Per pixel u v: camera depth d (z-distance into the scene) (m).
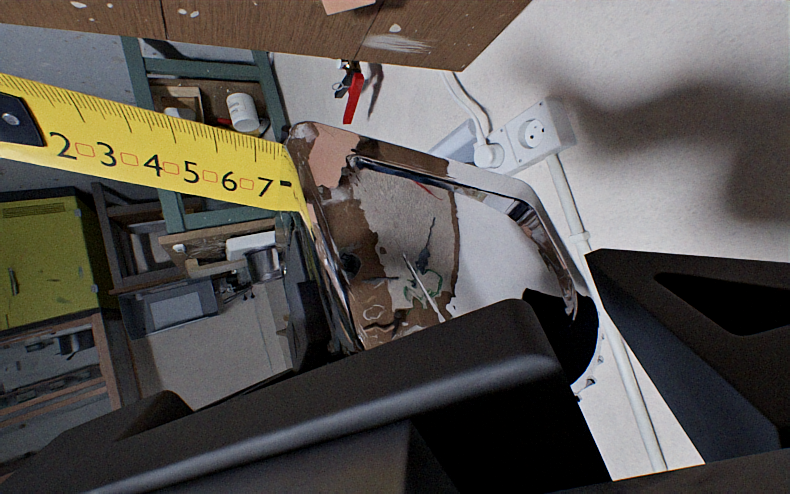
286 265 0.085
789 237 0.285
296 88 1.245
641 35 0.341
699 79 0.312
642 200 0.371
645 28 0.337
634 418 0.431
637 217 0.379
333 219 0.062
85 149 0.083
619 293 0.060
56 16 0.269
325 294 0.053
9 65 1.205
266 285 3.003
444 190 0.084
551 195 0.463
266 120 1.616
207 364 2.745
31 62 1.219
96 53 1.263
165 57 1.376
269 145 0.085
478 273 0.067
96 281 2.100
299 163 0.071
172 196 1.087
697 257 0.055
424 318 0.054
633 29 0.346
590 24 0.378
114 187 2.336
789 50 0.264
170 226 1.065
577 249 0.430
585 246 0.423
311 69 1.087
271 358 3.000
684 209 0.341
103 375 1.999
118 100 1.534
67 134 0.080
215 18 0.313
